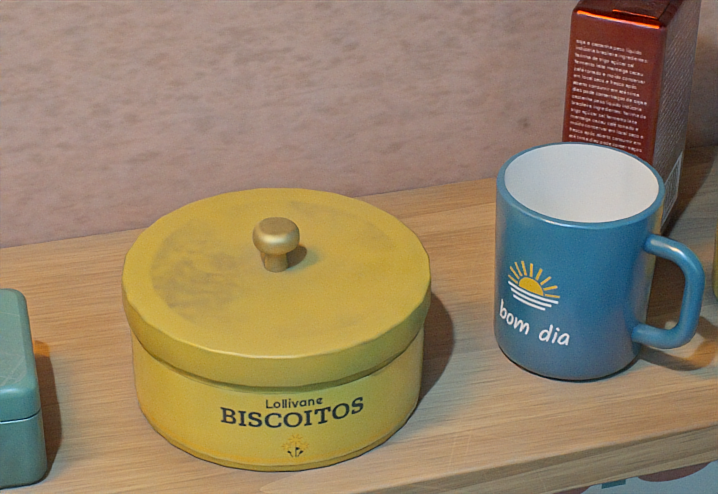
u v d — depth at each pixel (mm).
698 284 818
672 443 832
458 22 977
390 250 839
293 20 947
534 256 827
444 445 818
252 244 843
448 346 886
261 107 968
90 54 923
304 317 790
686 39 915
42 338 890
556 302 833
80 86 931
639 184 865
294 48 956
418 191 1018
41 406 842
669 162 943
